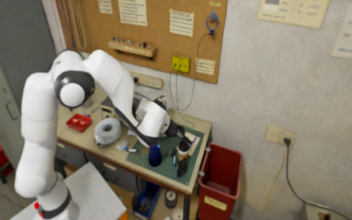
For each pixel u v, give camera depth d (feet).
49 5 4.976
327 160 3.985
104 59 2.205
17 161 6.479
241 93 4.053
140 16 4.084
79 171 3.794
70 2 4.612
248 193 5.226
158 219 5.237
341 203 4.297
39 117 2.098
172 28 3.934
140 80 4.780
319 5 2.946
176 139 4.198
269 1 3.164
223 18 3.494
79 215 3.188
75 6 4.608
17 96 4.801
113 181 3.970
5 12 4.261
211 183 4.884
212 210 3.936
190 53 4.028
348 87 3.282
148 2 3.890
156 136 2.941
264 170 4.694
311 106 3.641
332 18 2.966
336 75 3.272
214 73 4.022
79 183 3.607
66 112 4.801
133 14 4.125
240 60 3.764
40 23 5.016
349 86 3.271
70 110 4.776
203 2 3.503
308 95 3.576
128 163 3.734
